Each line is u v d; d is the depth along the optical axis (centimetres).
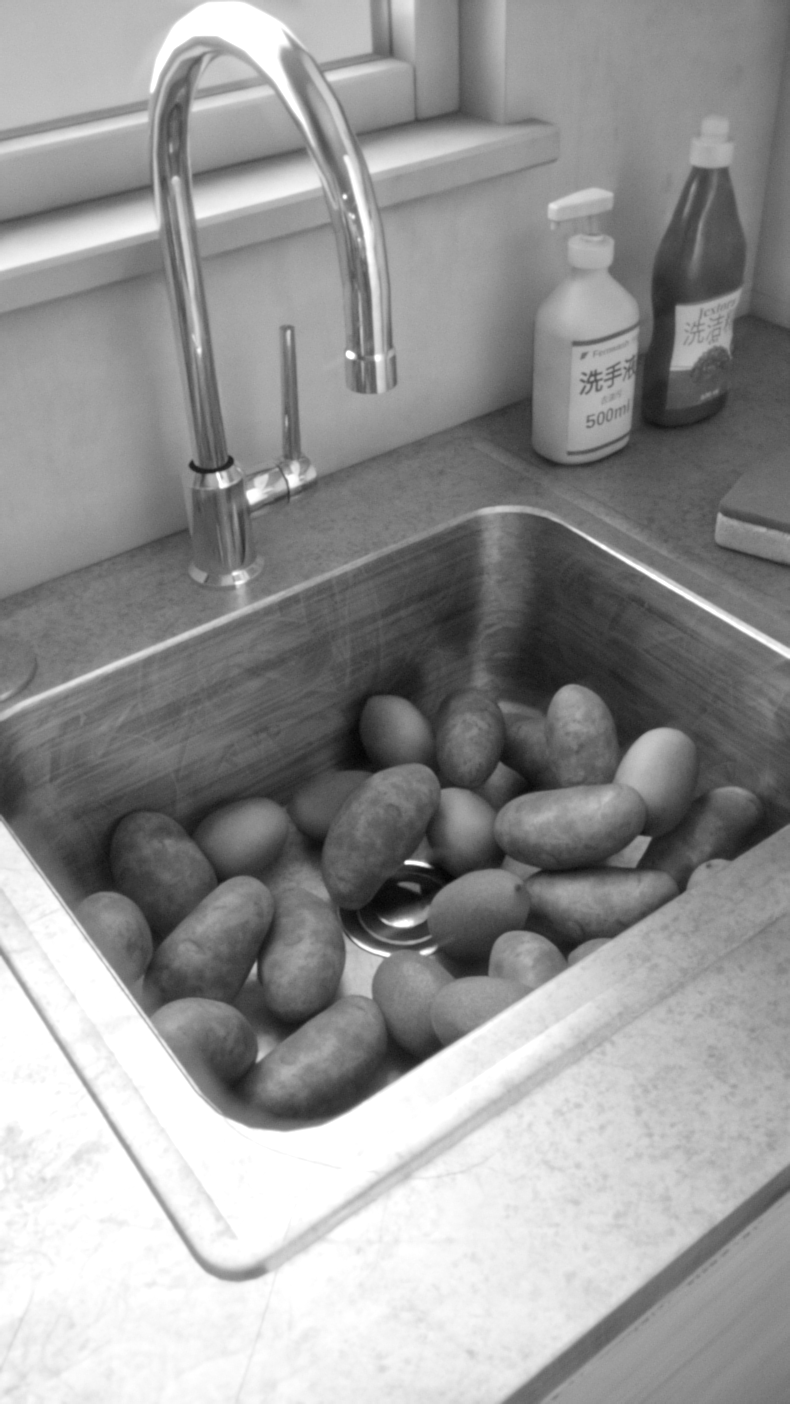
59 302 78.8
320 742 93.4
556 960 74.4
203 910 76.9
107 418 84.7
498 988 69.8
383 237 58.3
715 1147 52.6
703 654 84.2
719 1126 53.3
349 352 61.2
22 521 84.7
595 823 77.9
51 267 74.3
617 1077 55.4
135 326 82.6
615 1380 66.6
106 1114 54.7
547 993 58.7
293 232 82.8
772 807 83.9
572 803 79.2
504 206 95.9
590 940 79.2
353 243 57.7
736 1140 52.8
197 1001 69.4
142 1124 54.0
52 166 79.6
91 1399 45.8
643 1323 64.7
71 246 75.7
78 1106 55.3
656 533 89.1
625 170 101.4
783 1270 76.3
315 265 88.5
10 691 77.4
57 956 61.6
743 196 111.1
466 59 92.8
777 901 62.3
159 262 78.2
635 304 92.9
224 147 85.8
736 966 59.8
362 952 83.2
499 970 75.5
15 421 80.9
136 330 82.8
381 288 59.0
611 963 59.9
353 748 95.8
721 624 81.9
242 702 87.3
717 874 64.1
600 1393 66.1
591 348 91.5
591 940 78.5
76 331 80.4
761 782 83.9
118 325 81.9
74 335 80.4
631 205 103.6
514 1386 45.6
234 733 88.1
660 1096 54.6
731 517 86.2
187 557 89.3
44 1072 56.7
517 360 104.6
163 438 88.1
